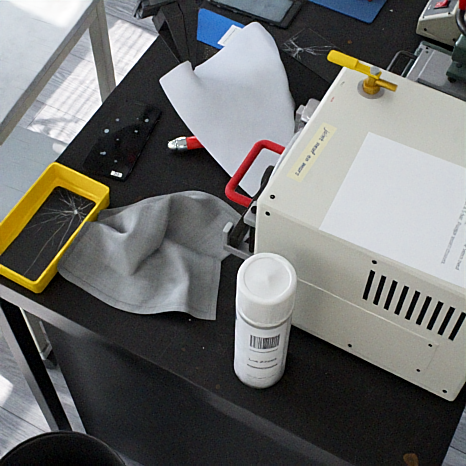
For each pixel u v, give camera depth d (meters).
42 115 2.249
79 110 2.259
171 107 1.286
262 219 0.913
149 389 1.307
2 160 1.758
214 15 1.397
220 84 1.210
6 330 1.271
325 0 1.418
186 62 1.200
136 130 1.254
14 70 1.353
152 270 1.126
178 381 1.069
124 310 1.093
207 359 1.057
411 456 0.991
